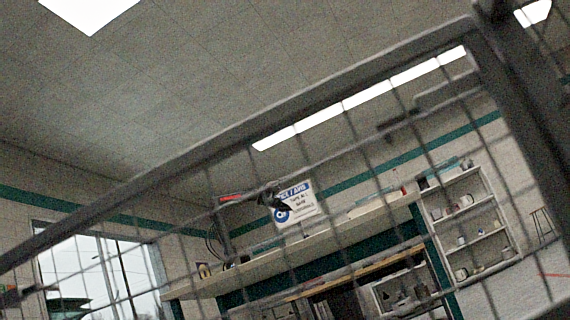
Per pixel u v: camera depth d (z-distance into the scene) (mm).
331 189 7670
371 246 2334
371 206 2001
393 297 6836
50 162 4460
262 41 4044
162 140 5122
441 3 4366
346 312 6475
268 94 5018
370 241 2343
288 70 4684
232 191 7697
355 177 7573
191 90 4384
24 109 3533
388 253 390
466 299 4646
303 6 3756
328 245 2065
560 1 5037
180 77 4107
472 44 399
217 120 5163
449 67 5980
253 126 461
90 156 4813
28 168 4060
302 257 2144
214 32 3677
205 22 3513
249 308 424
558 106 345
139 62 3663
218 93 4623
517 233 6366
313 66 4780
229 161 6423
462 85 419
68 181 4649
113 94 3934
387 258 4036
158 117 4621
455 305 1633
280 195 2602
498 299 3453
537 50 339
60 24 2847
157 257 5856
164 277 5741
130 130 4644
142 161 5428
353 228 1849
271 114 457
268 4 3578
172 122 4828
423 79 6074
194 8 3307
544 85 354
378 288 6960
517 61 369
